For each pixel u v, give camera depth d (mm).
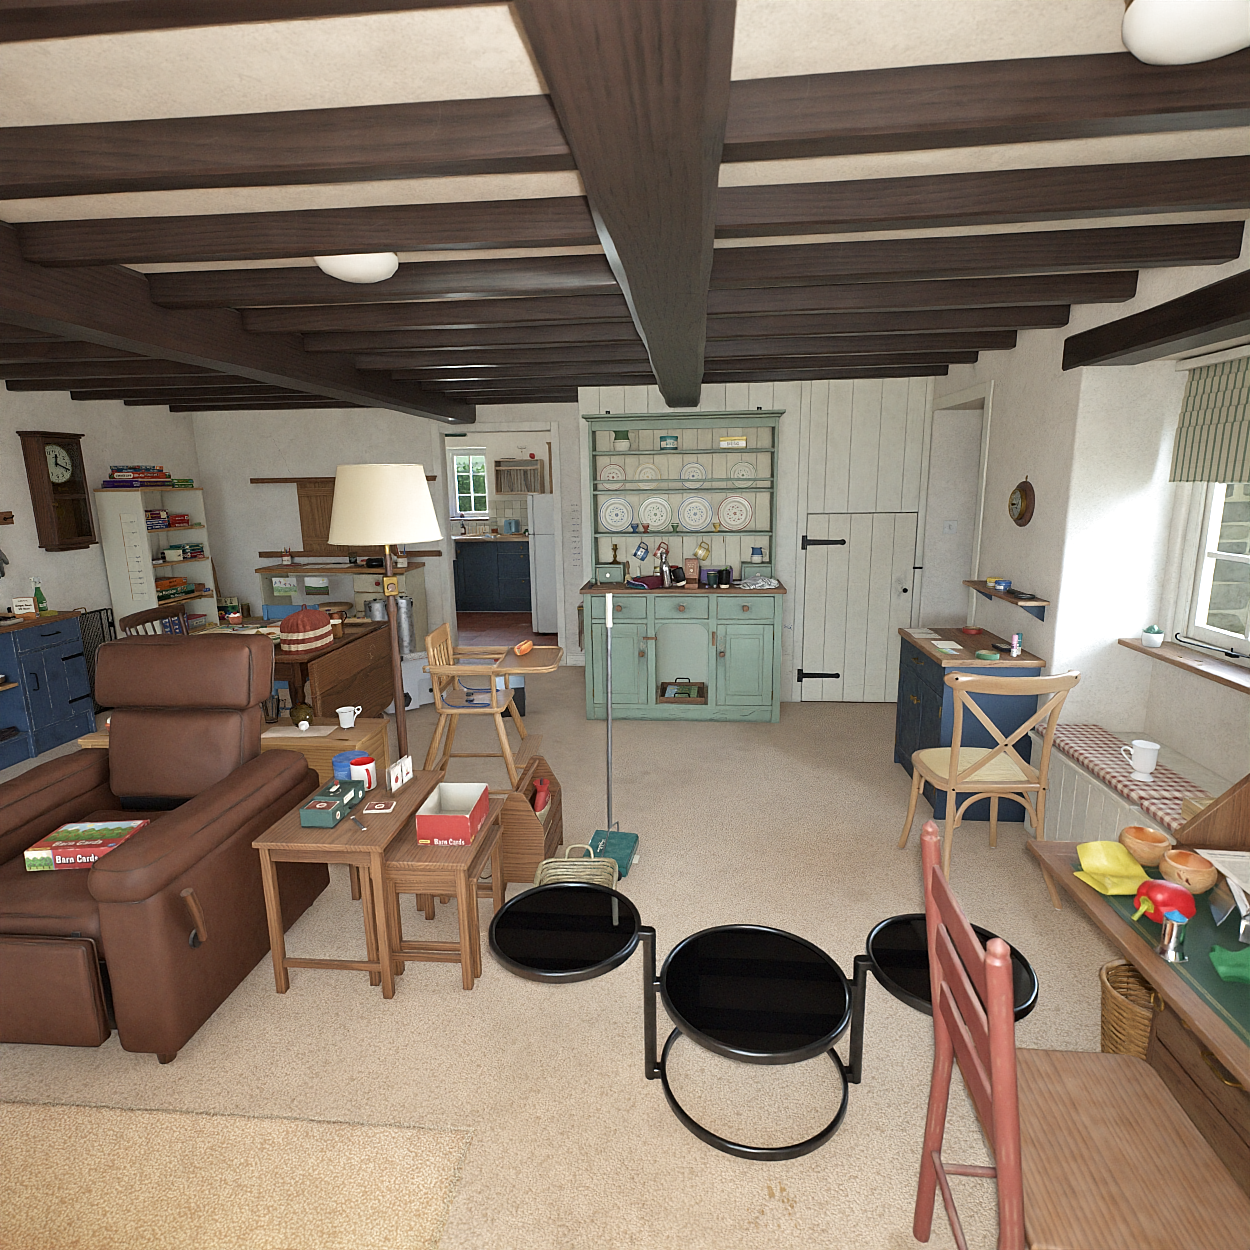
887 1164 1668
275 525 6171
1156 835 1519
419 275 2255
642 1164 1675
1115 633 3028
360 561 6044
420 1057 1995
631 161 1069
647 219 1309
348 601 6243
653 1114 1805
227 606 6053
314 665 3495
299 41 1127
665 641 5056
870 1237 1511
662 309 1999
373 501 2532
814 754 4109
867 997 2195
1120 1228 1086
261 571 5787
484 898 2745
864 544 4813
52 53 1155
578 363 3677
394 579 2740
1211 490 2749
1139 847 1475
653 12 732
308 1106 1847
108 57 1166
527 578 8553
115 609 5209
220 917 2106
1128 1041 1813
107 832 2179
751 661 4576
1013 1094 1026
